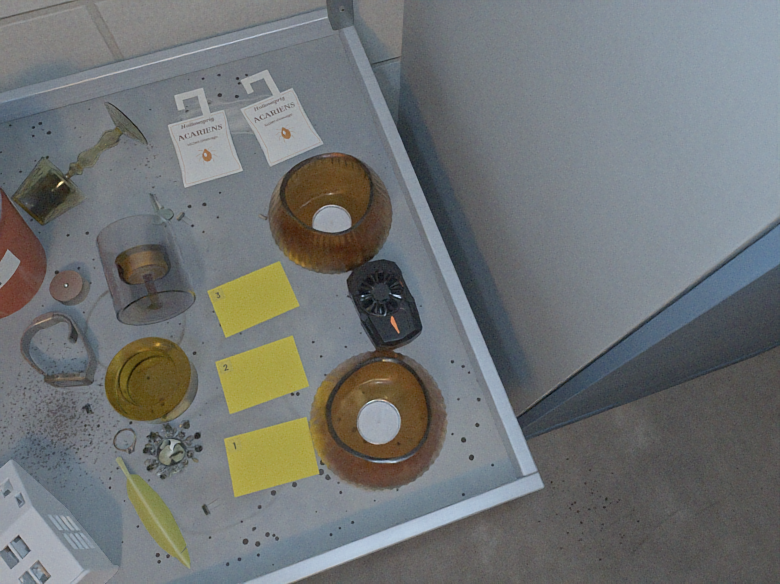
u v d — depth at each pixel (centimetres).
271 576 51.9
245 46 71.4
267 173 68.1
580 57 42.4
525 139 55.1
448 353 61.6
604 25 38.7
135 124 69.9
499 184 64.7
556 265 57.1
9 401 59.4
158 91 71.4
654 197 39.2
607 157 43.1
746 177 31.2
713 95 31.7
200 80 72.0
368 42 82.0
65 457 57.7
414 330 58.9
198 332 61.9
